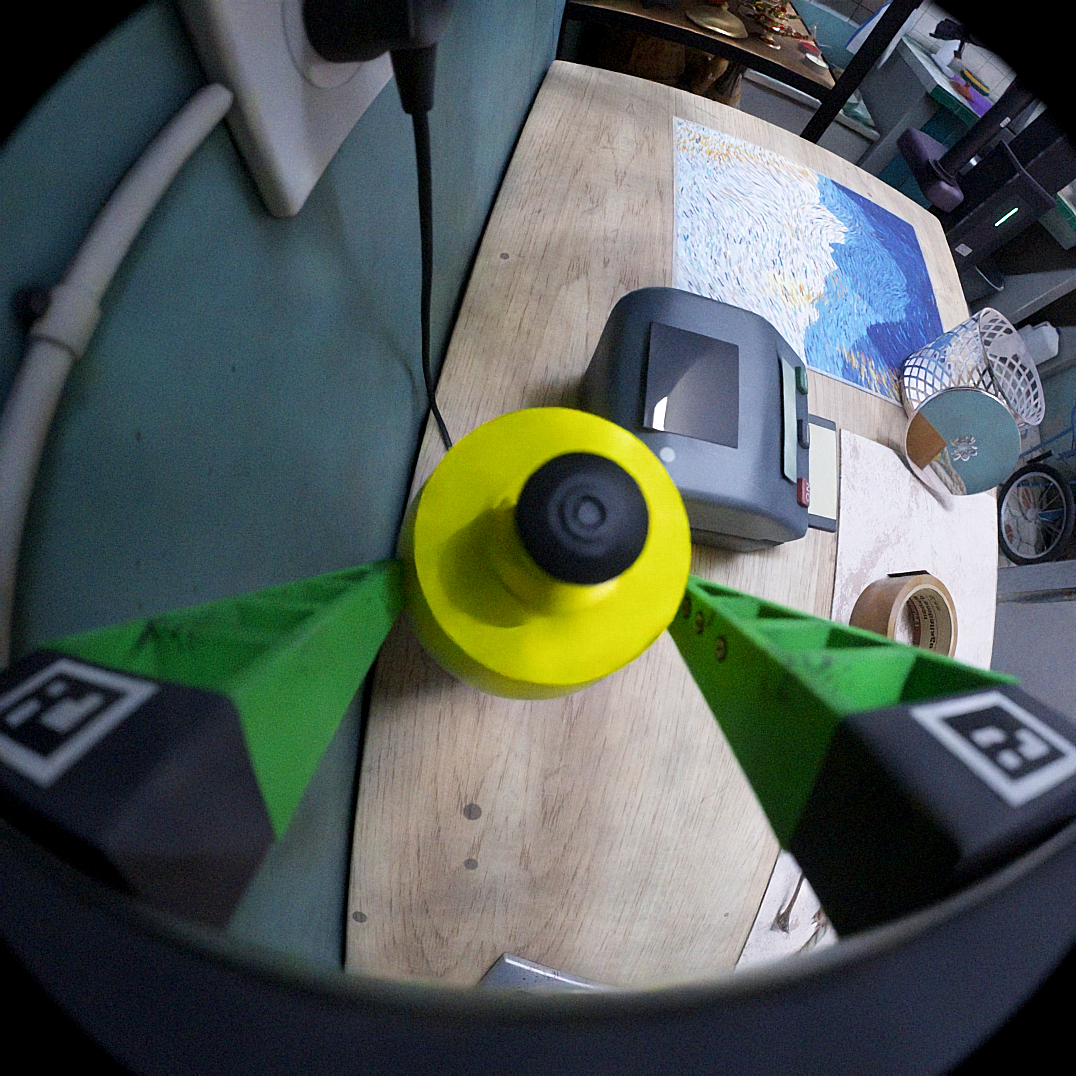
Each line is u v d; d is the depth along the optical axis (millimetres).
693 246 373
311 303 127
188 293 72
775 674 58
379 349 205
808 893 313
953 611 305
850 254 400
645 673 325
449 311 336
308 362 138
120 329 57
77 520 57
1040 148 361
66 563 55
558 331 348
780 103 884
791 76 383
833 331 379
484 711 311
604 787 312
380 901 284
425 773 301
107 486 64
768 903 309
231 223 76
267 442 125
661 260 367
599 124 387
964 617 360
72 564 57
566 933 295
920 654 58
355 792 313
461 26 138
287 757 51
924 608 332
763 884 313
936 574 361
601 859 305
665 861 309
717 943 303
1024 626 826
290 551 157
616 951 296
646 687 324
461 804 301
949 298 419
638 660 325
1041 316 1332
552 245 358
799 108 875
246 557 125
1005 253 1160
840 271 393
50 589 52
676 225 374
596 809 310
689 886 308
